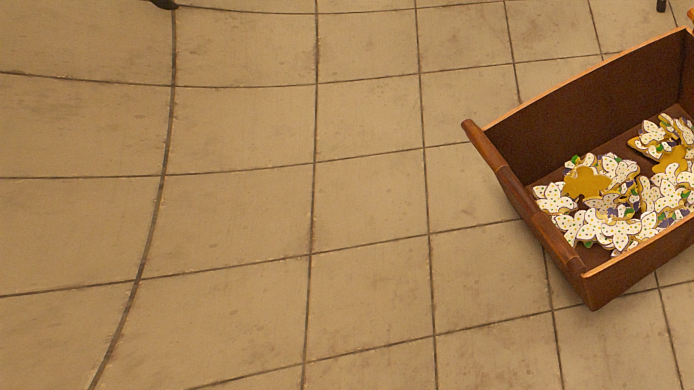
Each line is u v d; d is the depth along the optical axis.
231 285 0.908
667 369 0.920
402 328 0.904
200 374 0.849
